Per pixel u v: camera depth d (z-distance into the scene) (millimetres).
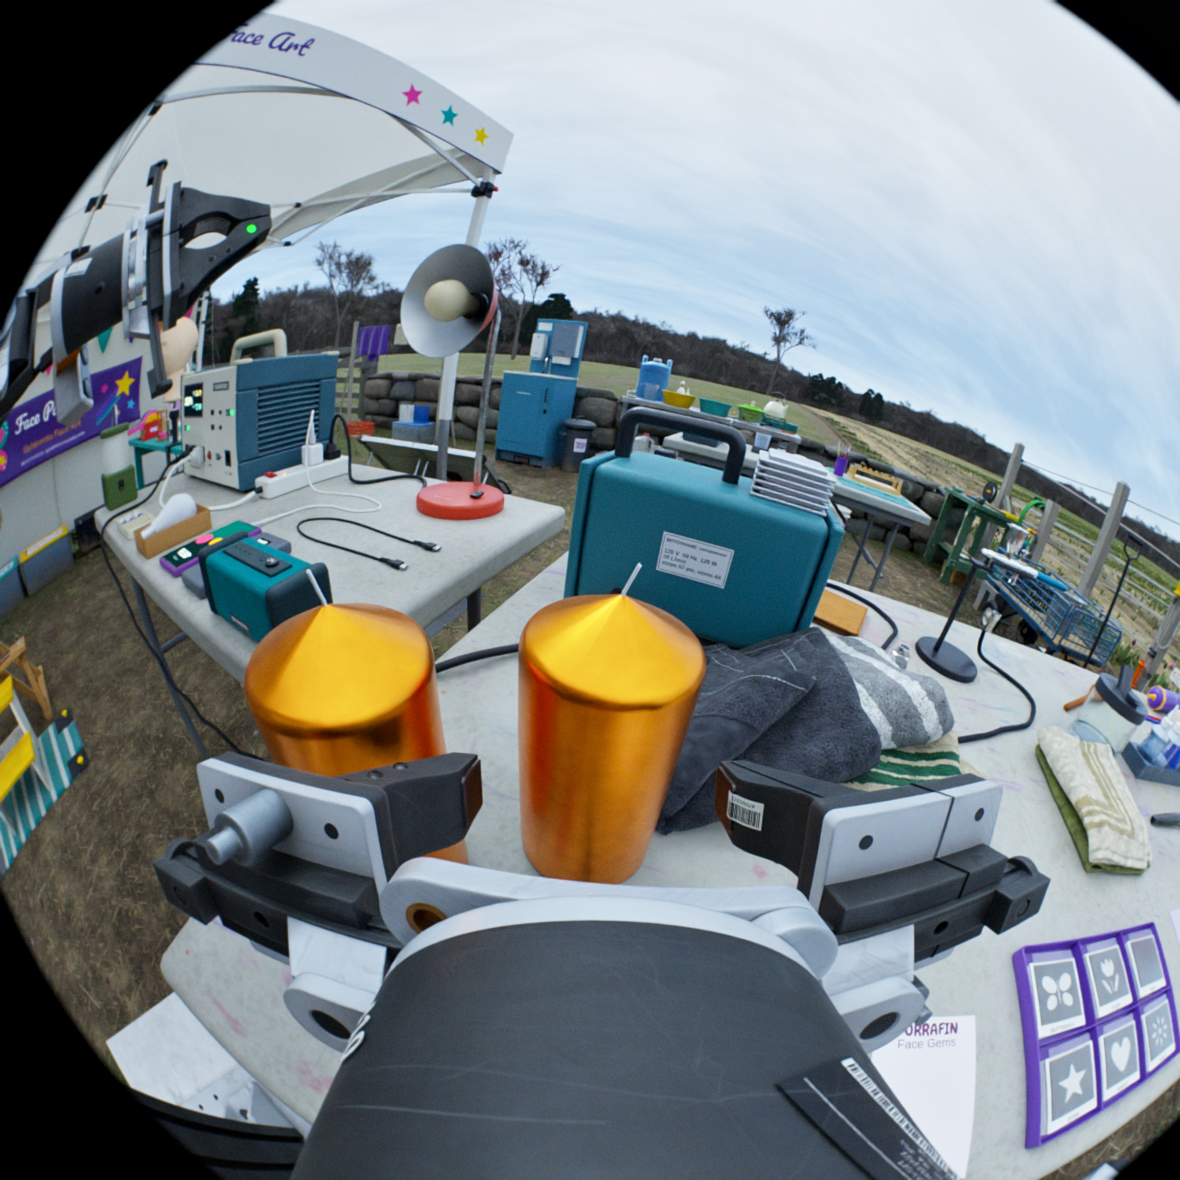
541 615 163
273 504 520
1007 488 3507
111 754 529
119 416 1178
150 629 515
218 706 904
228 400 448
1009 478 3461
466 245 388
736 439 377
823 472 352
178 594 283
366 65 309
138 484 1000
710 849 234
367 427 4493
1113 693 341
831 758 242
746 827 115
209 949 85
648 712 140
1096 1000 106
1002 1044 111
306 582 267
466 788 111
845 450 4095
